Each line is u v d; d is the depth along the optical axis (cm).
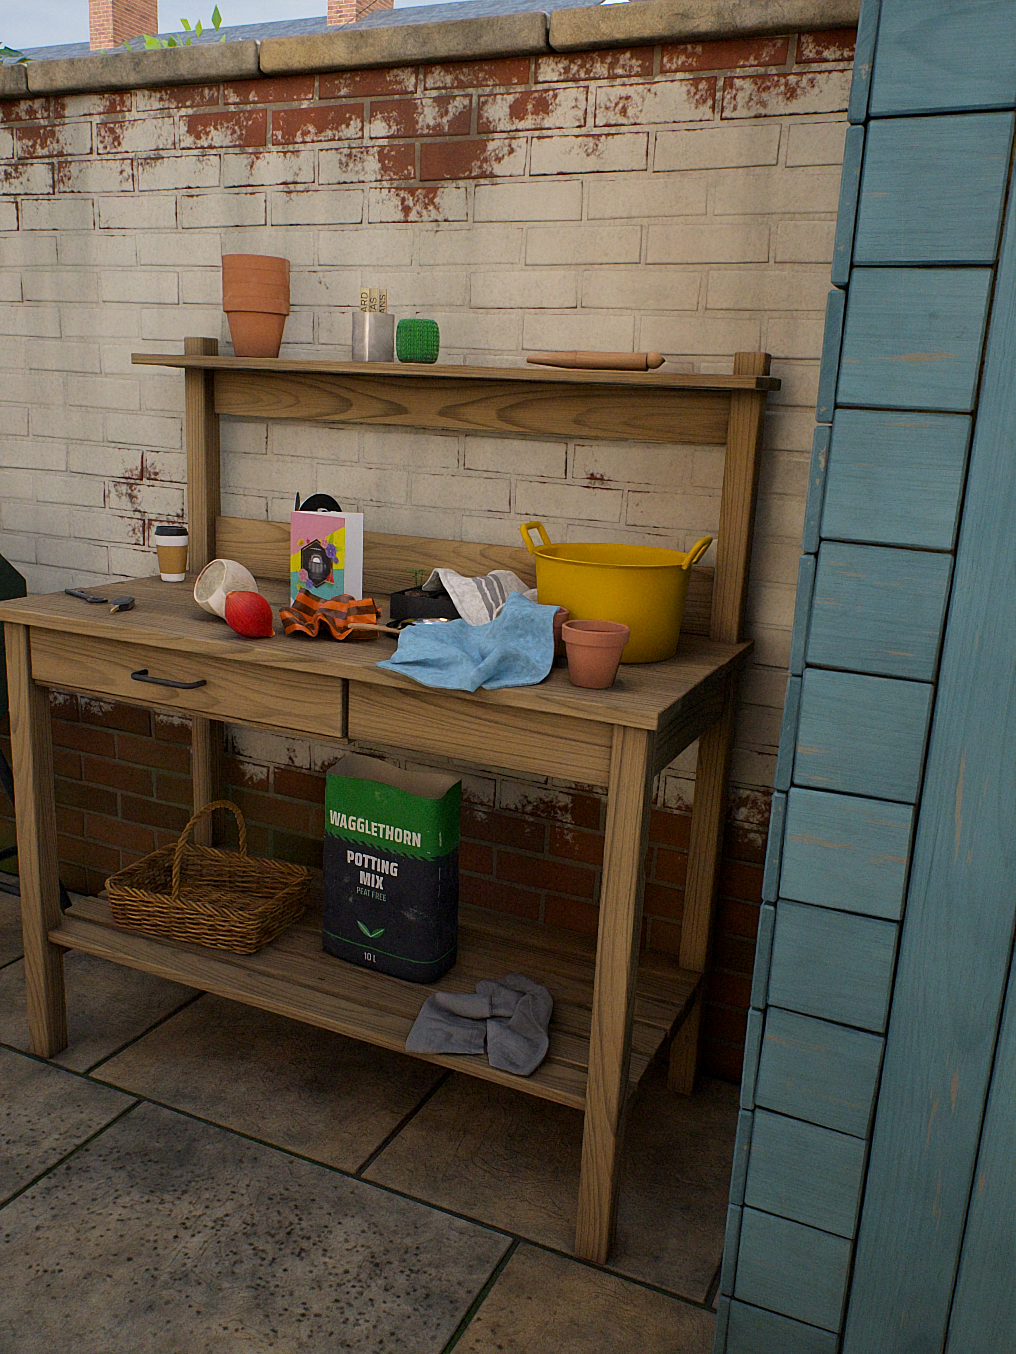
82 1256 167.3
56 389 256.1
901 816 111.0
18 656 196.7
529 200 201.1
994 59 94.9
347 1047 224.1
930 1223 117.9
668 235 192.2
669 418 192.2
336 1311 159.6
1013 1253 114.8
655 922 219.3
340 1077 214.2
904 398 103.2
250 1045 223.2
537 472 210.8
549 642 163.1
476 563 213.0
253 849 258.9
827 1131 121.1
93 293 246.1
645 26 183.5
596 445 205.3
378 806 193.8
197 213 230.6
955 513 103.3
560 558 188.1
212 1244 170.9
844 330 104.5
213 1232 173.3
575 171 196.6
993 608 103.4
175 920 207.6
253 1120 200.4
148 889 224.6
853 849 113.6
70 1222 173.9
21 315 255.8
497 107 200.2
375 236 215.1
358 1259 169.3
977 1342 118.4
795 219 183.5
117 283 242.7
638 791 152.3
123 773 271.0
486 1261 170.2
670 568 169.7
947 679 106.3
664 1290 167.0
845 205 102.1
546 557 172.5
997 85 95.2
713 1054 219.8
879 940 114.4
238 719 180.8
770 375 189.7
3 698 240.2
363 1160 191.3
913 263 100.8
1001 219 97.3
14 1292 160.1
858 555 107.7
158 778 266.5
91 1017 230.1
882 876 113.0
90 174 240.1
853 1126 119.6
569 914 227.0
